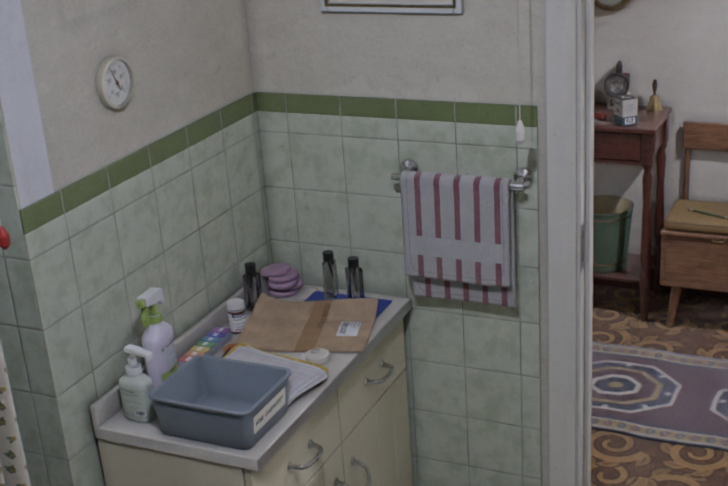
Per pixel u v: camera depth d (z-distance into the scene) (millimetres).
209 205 2768
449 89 2697
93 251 2373
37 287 2224
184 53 2617
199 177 2715
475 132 2704
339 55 2783
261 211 3004
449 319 2926
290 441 2428
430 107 2728
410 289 2941
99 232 2385
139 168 2492
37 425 2365
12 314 2273
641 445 3662
